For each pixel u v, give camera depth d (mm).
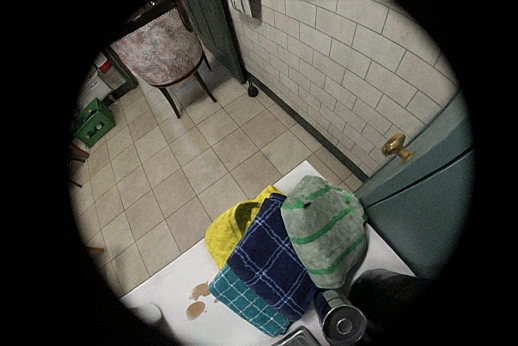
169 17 950
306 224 228
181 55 1201
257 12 956
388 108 690
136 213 1322
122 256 1190
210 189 1336
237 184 1328
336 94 900
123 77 1798
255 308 241
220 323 259
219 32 1373
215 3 1061
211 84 1812
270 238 249
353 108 862
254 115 1575
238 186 1320
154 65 1150
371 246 282
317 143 1391
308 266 232
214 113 1640
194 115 1660
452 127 108
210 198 1307
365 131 893
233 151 1449
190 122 1631
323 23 673
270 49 1117
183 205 1308
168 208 1311
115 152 1608
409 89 563
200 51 1386
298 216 230
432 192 148
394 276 199
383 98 681
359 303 211
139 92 1936
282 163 1356
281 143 1428
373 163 997
